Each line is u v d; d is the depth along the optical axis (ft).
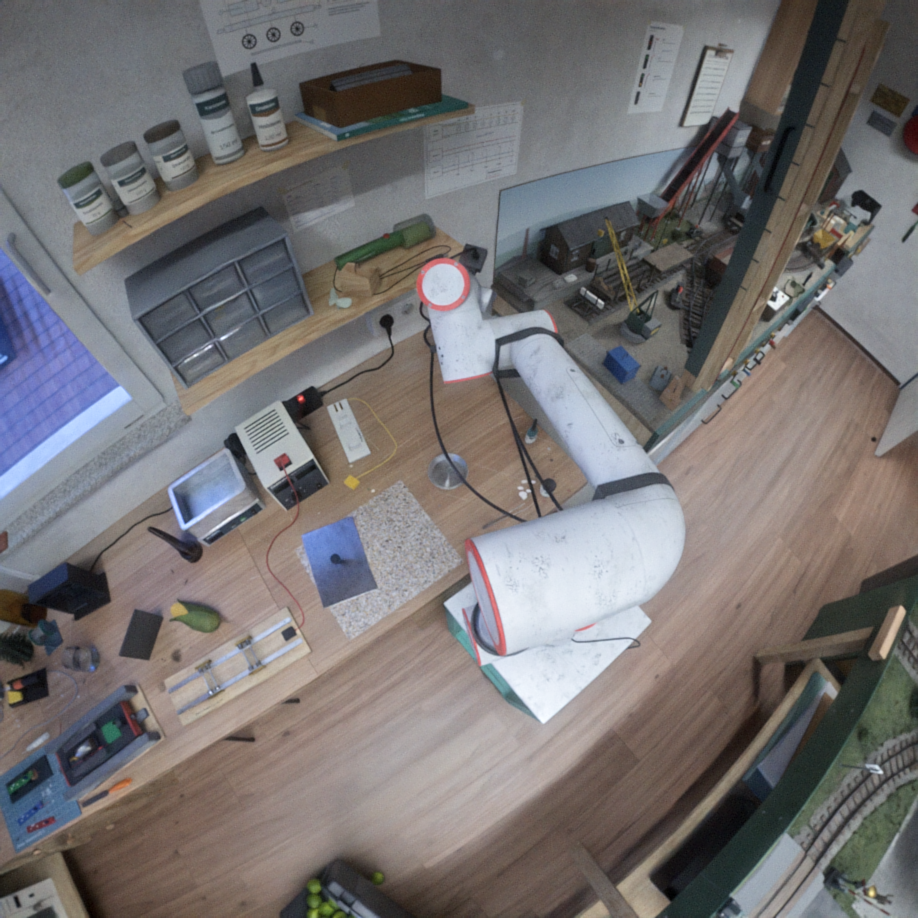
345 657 2.820
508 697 4.186
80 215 1.339
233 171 1.619
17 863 2.454
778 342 7.962
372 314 3.493
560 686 2.804
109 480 2.921
